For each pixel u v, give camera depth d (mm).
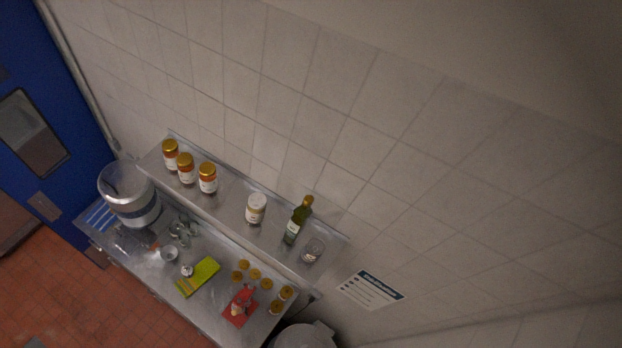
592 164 468
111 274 2810
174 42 856
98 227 1976
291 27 609
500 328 832
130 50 1021
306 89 695
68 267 2862
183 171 1098
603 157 453
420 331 1193
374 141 683
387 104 602
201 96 962
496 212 625
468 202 648
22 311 2718
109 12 941
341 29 552
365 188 809
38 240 2993
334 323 1760
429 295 981
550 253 617
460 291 873
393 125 626
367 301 1283
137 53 1009
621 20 353
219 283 1786
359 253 1057
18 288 2806
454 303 931
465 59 471
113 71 1202
